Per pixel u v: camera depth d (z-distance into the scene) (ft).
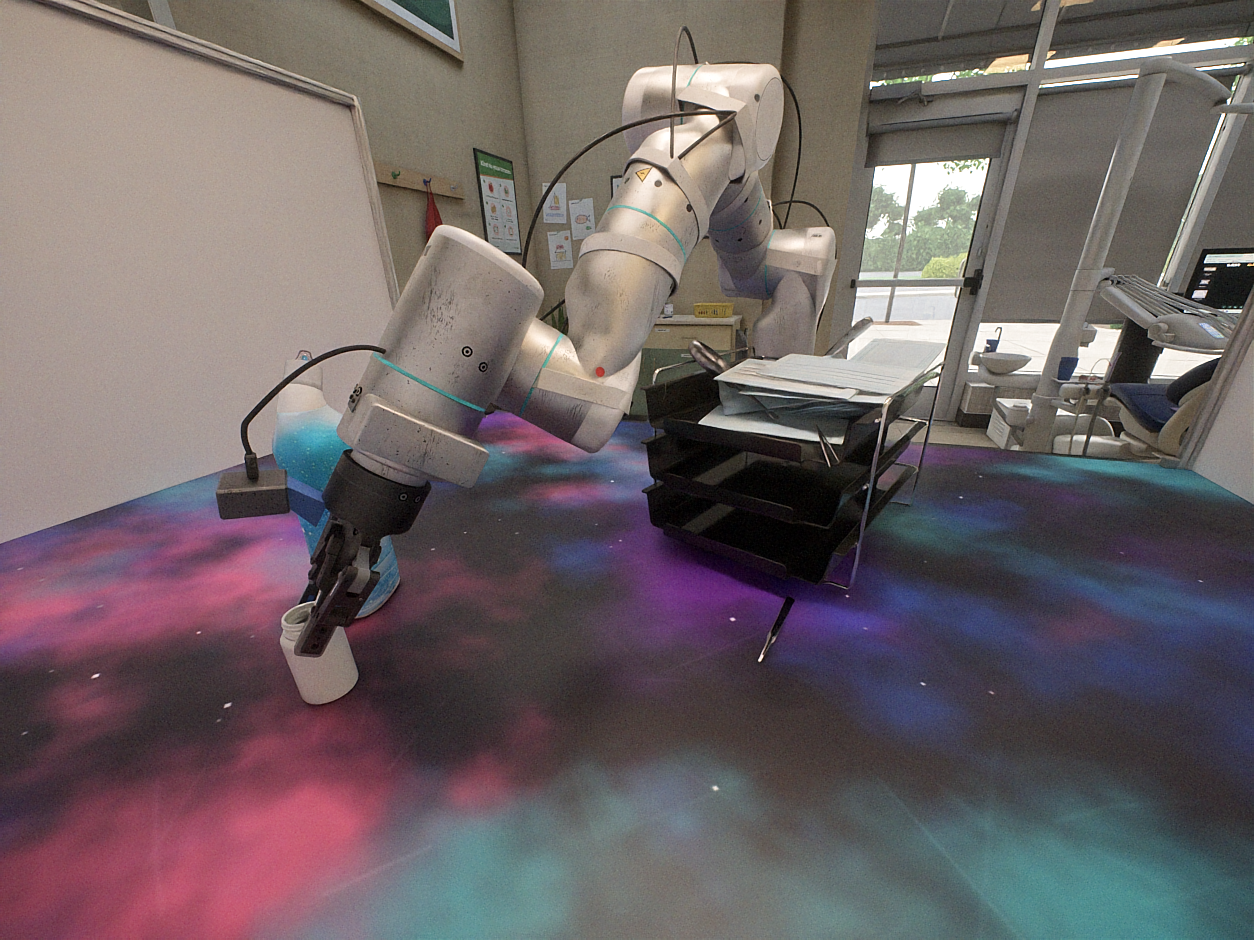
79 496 2.682
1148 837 1.092
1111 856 1.059
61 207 2.494
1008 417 8.474
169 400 3.008
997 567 2.080
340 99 3.727
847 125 10.548
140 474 2.918
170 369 2.994
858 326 2.091
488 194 11.039
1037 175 10.509
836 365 2.075
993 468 3.094
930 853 1.071
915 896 0.998
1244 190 9.679
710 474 2.235
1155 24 11.777
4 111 2.290
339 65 7.462
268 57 6.520
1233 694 1.448
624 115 1.984
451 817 1.161
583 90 11.460
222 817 1.172
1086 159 10.187
